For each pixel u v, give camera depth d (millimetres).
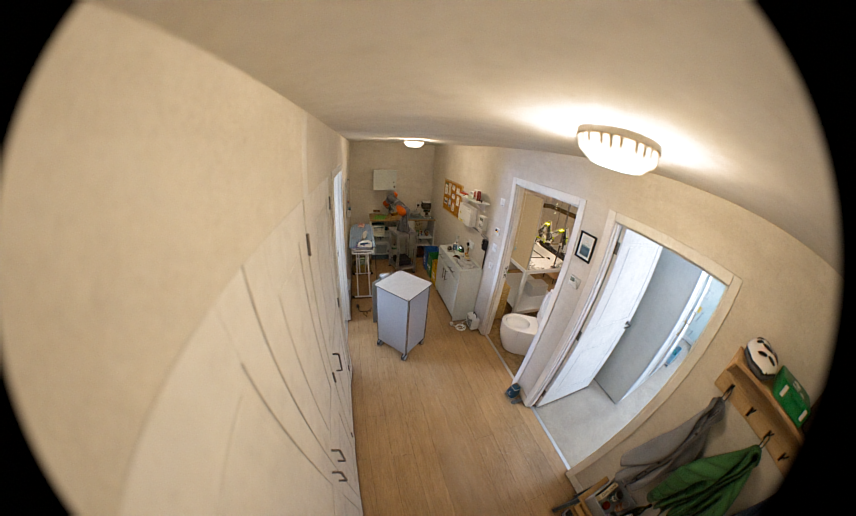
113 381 64
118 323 85
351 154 4418
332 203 1650
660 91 148
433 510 1185
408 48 246
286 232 609
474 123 936
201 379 190
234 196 304
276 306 502
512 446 1684
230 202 293
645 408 851
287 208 603
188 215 192
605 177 1236
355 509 938
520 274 4286
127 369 83
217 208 257
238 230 324
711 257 572
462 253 3514
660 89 144
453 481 1419
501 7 126
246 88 275
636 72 142
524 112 549
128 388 78
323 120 994
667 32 55
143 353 107
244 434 247
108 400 53
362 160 4522
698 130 169
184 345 170
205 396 187
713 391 439
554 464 1441
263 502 207
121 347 83
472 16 151
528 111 526
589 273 1454
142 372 100
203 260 226
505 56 233
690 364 625
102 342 64
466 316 3396
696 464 303
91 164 50
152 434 86
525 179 2113
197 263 212
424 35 205
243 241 343
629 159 414
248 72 255
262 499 210
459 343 2967
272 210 485
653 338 1583
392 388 2298
